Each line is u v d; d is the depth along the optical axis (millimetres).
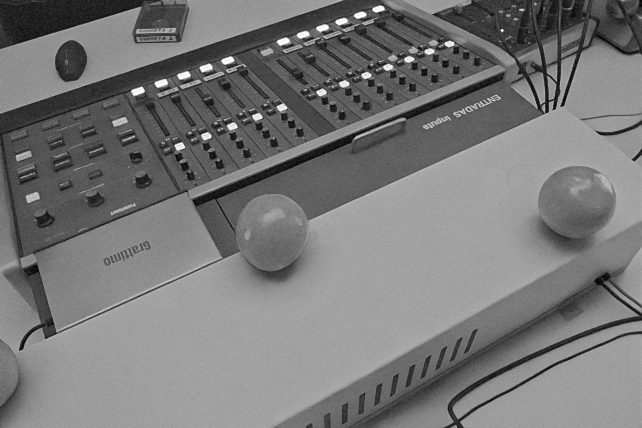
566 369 729
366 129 857
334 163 830
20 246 736
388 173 814
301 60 1034
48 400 552
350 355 573
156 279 659
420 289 619
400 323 594
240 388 554
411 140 855
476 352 725
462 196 701
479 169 729
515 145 755
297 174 818
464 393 703
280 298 617
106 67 1158
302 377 560
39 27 1387
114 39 1220
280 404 543
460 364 726
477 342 694
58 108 992
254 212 587
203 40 1209
